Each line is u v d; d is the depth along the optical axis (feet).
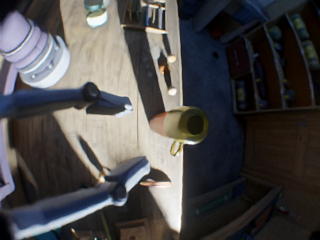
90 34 0.903
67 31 0.798
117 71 1.031
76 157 0.893
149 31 1.127
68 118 0.870
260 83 4.113
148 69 1.138
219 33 4.793
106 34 0.968
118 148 1.041
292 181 3.108
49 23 0.688
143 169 0.253
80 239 0.683
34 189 0.677
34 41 0.391
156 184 1.114
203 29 5.112
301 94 2.862
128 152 1.074
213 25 5.430
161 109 1.190
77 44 0.862
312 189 2.092
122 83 1.052
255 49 4.557
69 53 0.826
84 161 0.920
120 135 1.049
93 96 0.172
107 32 0.970
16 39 0.266
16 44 0.287
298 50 2.555
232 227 2.281
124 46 1.045
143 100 1.125
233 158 5.722
